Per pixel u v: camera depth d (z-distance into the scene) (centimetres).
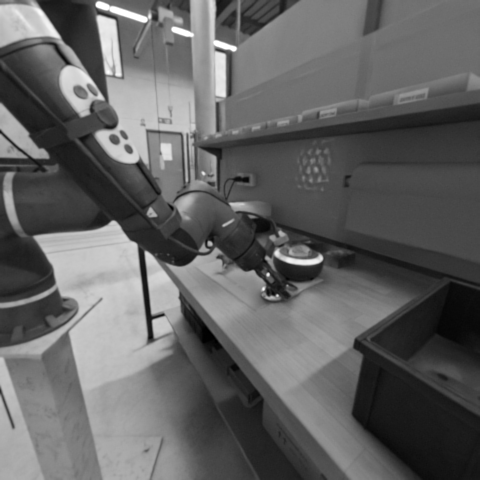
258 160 129.0
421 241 58.2
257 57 131.6
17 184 45.4
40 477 91.6
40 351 52.6
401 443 25.7
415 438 24.4
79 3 32.4
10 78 18.6
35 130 24.9
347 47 81.6
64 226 50.6
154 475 94.0
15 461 97.5
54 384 64.9
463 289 41.3
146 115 641.7
